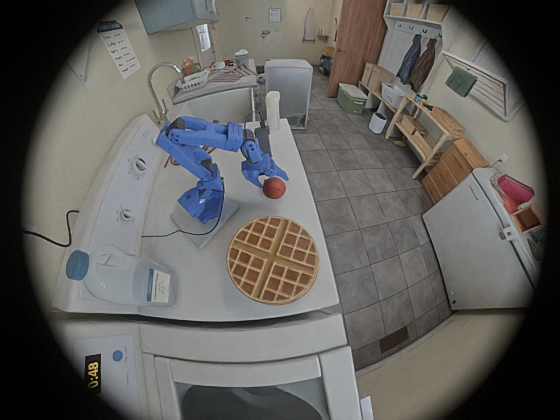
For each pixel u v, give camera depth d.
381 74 1.757
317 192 1.578
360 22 1.362
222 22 1.782
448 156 1.196
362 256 1.286
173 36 0.677
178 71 0.530
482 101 0.733
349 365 0.245
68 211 0.224
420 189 1.659
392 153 1.936
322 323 0.309
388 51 1.646
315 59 3.837
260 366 0.249
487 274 0.640
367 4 1.107
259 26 2.009
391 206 1.526
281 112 1.797
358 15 1.264
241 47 2.360
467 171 0.993
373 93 2.034
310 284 0.288
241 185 0.478
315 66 3.907
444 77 1.040
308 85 1.491
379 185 1.649
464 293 0.824
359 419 0.167
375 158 1.854
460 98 0.966
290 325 0.310
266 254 0.316
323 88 2.874
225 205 0.428
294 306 0.330
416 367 0.566
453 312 0.937
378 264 1.248
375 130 2.092
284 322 0.359
